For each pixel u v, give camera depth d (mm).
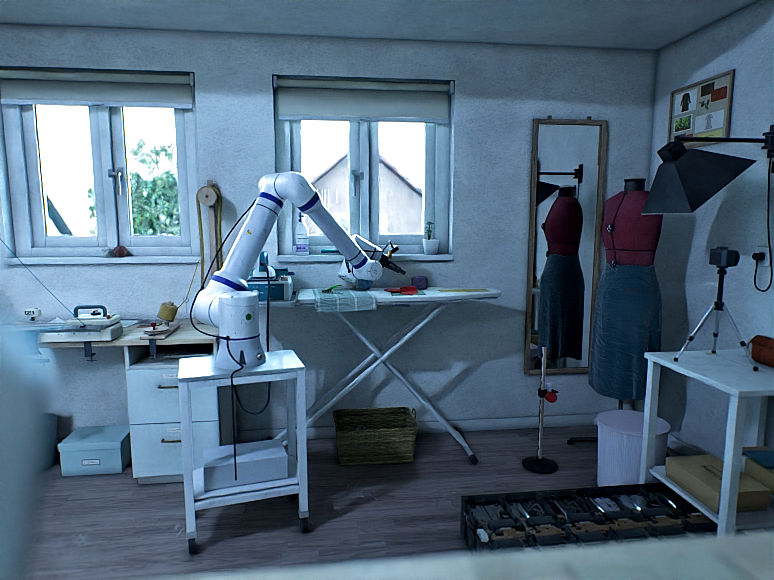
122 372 2961
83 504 2423
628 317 2708
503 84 3001
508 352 3226
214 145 2856
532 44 2976
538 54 3002
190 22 2640
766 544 641
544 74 3021
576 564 601
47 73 2711
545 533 1950
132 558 2038
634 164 3160
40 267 2833
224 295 2083
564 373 3291
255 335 2125
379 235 3150
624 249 2772
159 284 2920
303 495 2184
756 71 2397
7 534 204
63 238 2937
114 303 2905
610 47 3029
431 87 2955
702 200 2130
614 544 641
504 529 1970
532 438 3147
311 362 3085
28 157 2859
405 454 2832
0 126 2770
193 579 579
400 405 3188
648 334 2703
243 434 3082
